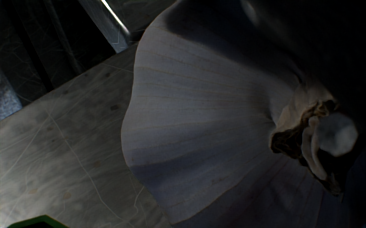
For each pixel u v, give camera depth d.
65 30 0.748
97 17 0.355
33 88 0.877
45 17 0.796
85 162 0.285
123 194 0.275
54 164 0.286
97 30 0.777
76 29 0.756
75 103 0.301
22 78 0.852
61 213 0.274
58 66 0.868
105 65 0.310
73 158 0.286
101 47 0.801
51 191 0.279
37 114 0.300
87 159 0.285
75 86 0.306
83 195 0.277
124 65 0.309
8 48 0.803
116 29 0.327
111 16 0.327
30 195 0.279
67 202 0.276
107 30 0.350
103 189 0.277
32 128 0.296
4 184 0.283
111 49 0.902
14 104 1.417
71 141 0.291
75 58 0.789
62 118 0.297
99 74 0.308
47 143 0.292
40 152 0.290
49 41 0.827
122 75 0.306
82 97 0.302
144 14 0.323
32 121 0.298
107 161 0.284
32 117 0.299
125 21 0.322
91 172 0.282
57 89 0.306
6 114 1.406
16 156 0.290
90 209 0.273
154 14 0.322
